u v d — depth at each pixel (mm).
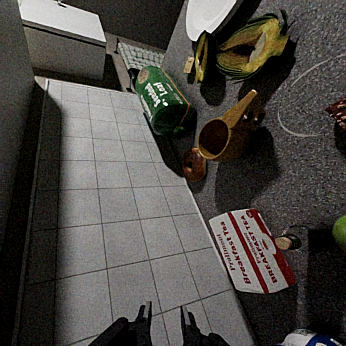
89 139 518
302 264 262
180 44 539
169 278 355
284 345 222
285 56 275
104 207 404
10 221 337
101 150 507
